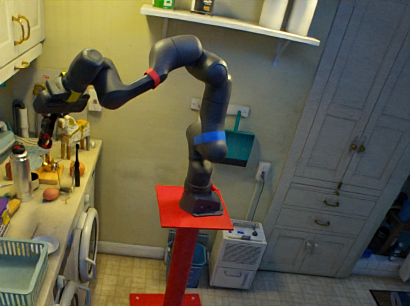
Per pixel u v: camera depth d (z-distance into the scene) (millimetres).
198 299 2525
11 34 1355
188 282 2567
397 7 1649
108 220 2565
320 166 2260
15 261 1311
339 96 1959
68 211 1586
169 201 1751
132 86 1148
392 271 2989
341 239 2649
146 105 2027
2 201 1372
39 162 1869
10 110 2028
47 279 1273
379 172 2277
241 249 2374
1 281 1229
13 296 1098
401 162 2215
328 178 2308
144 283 2584
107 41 1794
